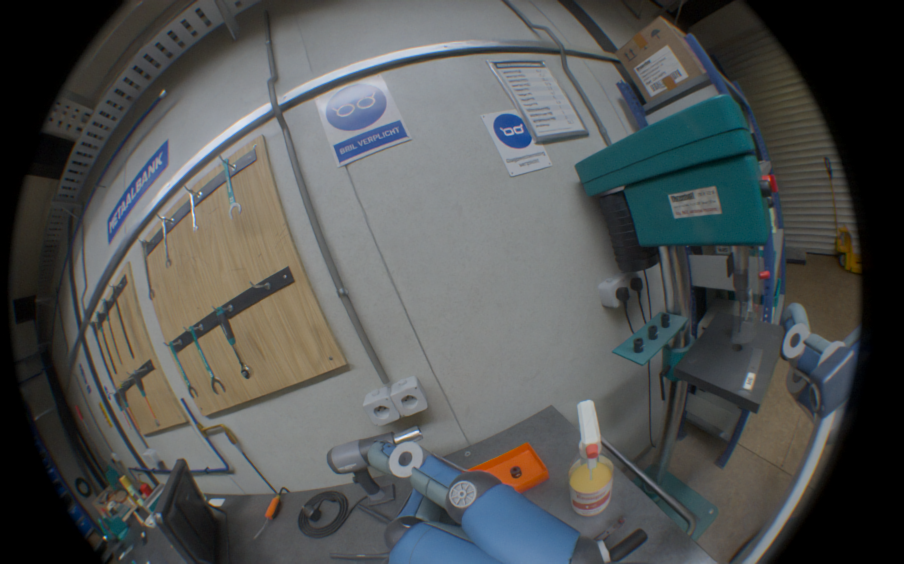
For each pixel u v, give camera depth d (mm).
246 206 491
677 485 512
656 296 696
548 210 604
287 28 416
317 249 548
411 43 495
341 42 465
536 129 565
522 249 607
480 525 85
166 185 423
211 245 486
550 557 56
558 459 434
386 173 546
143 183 406
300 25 423
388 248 568
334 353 563
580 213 617
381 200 553
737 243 195
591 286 647
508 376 644
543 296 629
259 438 579
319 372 563
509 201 589
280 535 370
